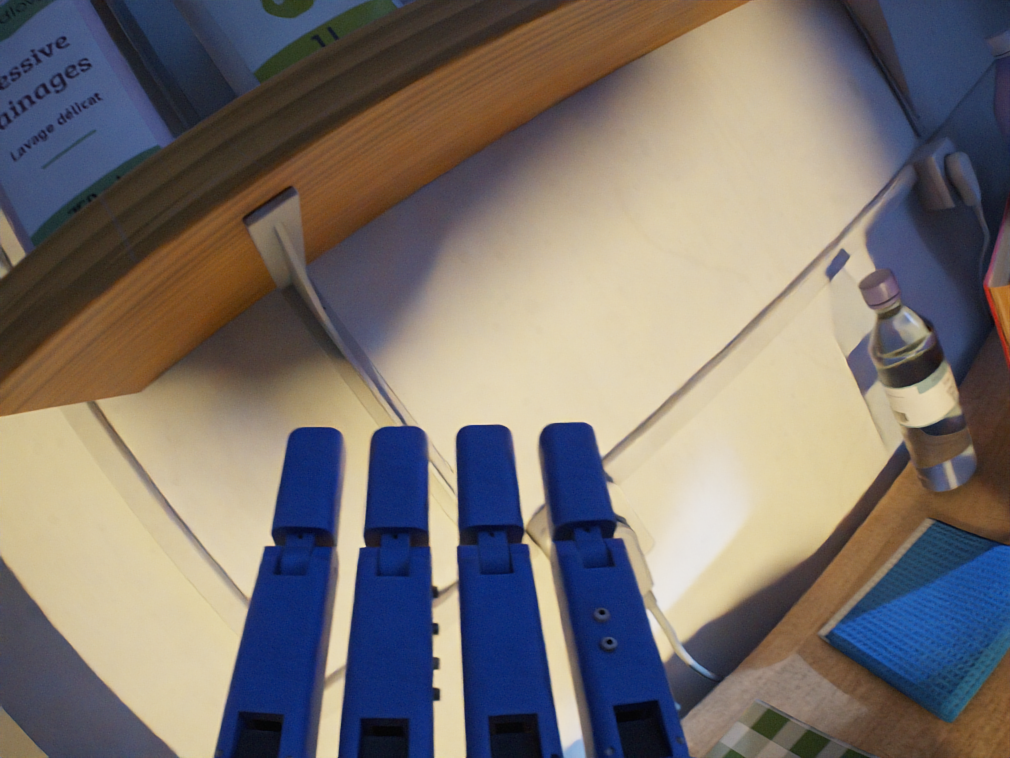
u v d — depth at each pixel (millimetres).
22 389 174
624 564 114
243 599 380
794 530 511
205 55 377
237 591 381
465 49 190
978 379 522
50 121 220
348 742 81
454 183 426
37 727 340
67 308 158
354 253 408
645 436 449
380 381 408
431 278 422
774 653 443
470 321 430
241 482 389
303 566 114
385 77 183
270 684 88
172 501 376
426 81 193
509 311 437
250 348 391
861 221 516
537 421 443
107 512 364
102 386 267
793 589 514
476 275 431
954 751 251
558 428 141
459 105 255
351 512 409
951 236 585
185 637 377
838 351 524
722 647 492
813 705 371
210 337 384
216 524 384
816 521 519
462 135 327
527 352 441
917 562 402
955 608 336
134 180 163
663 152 471
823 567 524
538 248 443
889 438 548
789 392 507
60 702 347
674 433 456
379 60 182
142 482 357
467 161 429
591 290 454
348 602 408
